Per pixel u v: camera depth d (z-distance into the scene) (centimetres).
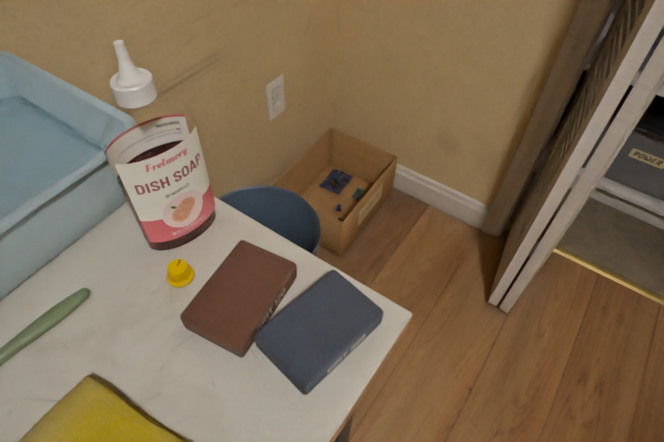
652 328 126.1
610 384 115.3
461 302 130.5
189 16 85.6
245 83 108.8
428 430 107.4
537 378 116.2
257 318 39.2
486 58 111.6
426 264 138.9
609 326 126.3
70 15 66.6
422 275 136.3
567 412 110.5
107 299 42.7
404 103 135.6
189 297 43.2
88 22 69.5
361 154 153.8
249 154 124.2
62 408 33.6
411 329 124.6
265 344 37.7
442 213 152.7
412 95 132.0
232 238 47.9
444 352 120.5
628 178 148.4
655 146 135.8
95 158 43.1
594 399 112.7
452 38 113.5
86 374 38.0
